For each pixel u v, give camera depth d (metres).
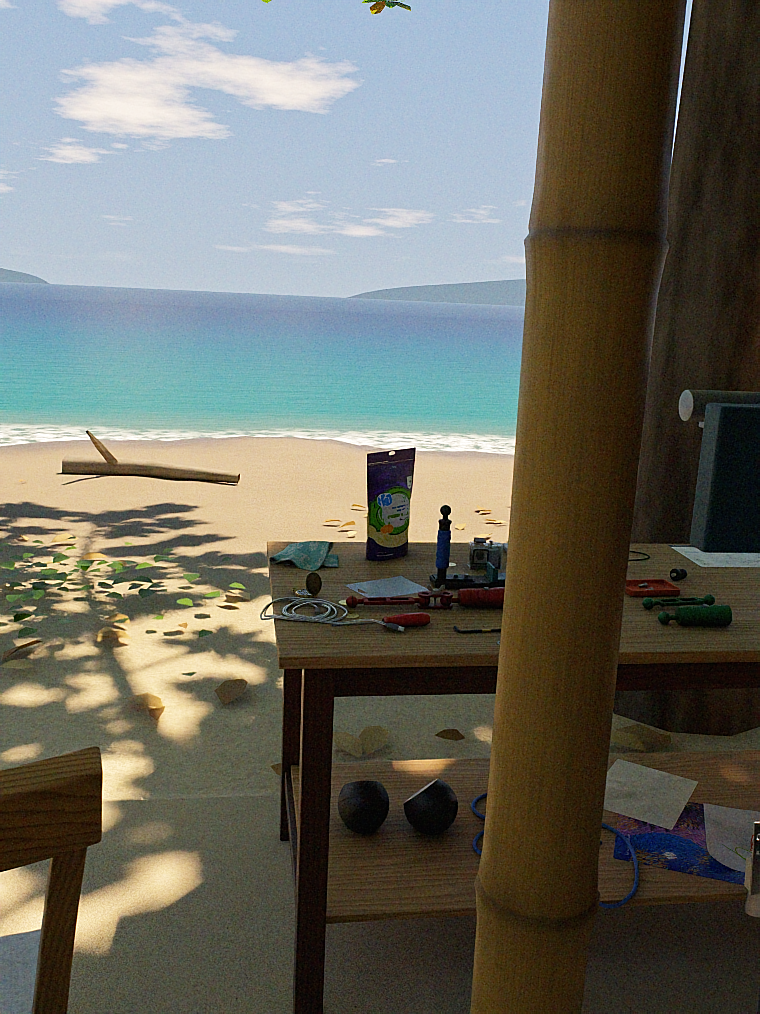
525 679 0.631
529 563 0.617
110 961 2.000
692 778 2.450
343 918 1.844
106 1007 1.872
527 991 0.673
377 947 2.081
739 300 2.997
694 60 2.980
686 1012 1.931
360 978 1.984
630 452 0.597
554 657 0.618
